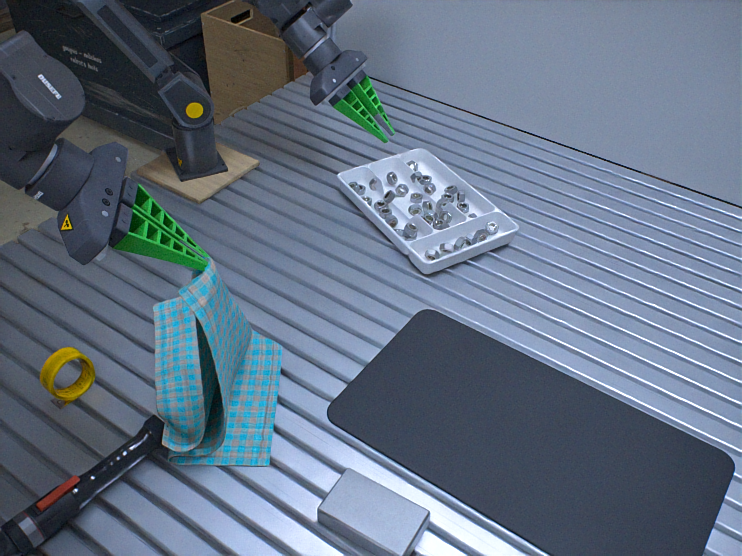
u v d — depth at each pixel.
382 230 1.118
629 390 0.909
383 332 0.970
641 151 1.258
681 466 0.823
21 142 0.579
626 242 1.129
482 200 1.157
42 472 0.798
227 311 0.776
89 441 0.829
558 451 0.833
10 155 0.599
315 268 1.071
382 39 1.446
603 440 0.846
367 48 1.479
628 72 1.198
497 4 1.267
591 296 1.036
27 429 0.839
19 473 0.796
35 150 0.597
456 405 0.878
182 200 1.180
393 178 1.221
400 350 0.941
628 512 0.778
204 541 0.757
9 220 2.458
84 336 0.954
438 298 1.022
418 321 0.982
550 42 1.248
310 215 1.156
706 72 1.128
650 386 0.919
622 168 1.284
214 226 1.128
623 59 1.191
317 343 0.952
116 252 1.094
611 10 1.161
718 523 0.779
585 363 0.940
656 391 0.918
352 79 1.179
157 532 0.750
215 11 2.447
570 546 0.748
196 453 0.810
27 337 0.945
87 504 0.771
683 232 1.152
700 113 1.166
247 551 0.737
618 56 1.193
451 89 1.414
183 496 0.781
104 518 0.760
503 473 0.809
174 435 0.809
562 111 1.303
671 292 1.046
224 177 1.210
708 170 1.208
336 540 0.752
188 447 0.801
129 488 0.787
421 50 1.407
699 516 0.778
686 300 1.035
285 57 2.304
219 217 1.146
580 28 1.205
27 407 0.877
